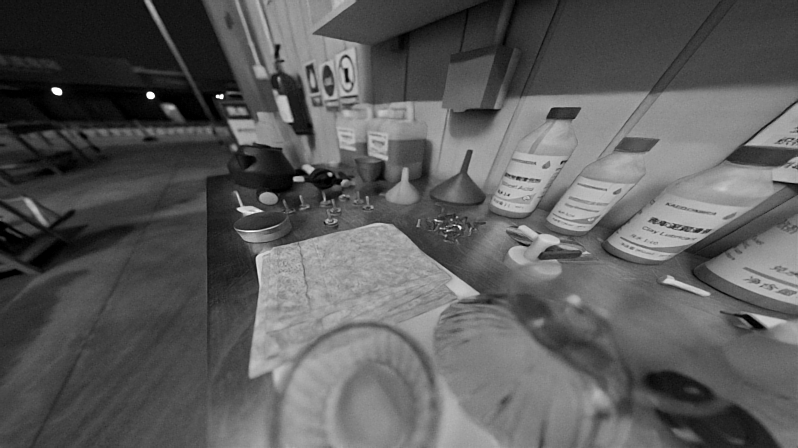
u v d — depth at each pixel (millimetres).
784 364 173
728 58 241
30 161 3188
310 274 238
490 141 497
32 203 1698
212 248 310
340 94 912
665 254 266
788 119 227
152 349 874
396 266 252
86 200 2298
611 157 282
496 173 520
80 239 1607
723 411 132
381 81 693
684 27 254
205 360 838
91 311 1035
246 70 1412
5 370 797
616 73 309
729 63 242
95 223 1836
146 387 754
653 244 265
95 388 749
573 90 351
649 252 272
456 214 426
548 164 327
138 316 1013
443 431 131
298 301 204
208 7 1288
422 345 180
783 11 211
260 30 1341
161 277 1252
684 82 269
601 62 315
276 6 1036
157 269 1314
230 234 346
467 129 529
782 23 213
